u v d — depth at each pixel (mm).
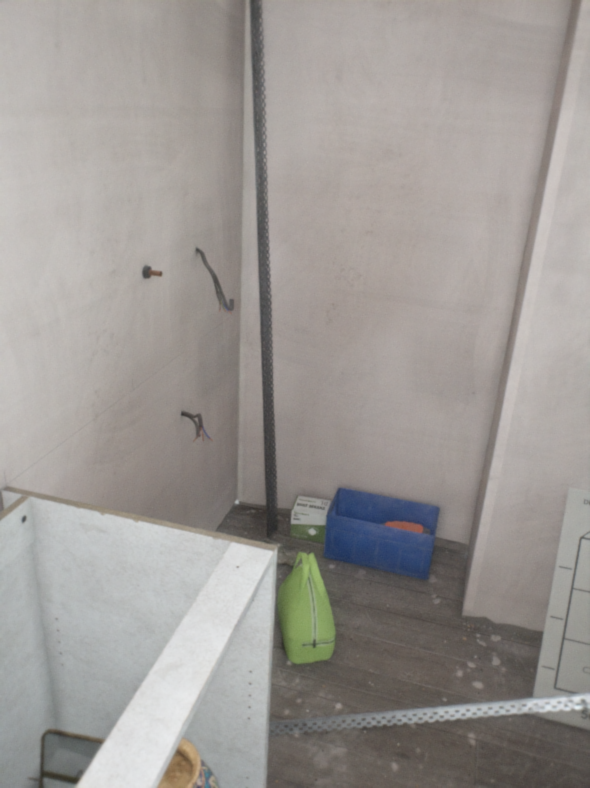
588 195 1659
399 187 2142
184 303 1976
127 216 1586
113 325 1603
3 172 1163
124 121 1508
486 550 2125
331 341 2411
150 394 1854
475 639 2178
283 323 2437
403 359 2360
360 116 2094
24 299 1271
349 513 2649
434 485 2517
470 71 1962
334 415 2522
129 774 767
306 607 1990
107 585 1305
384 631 2190
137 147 1580
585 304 1759
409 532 2374
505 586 2156
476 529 2232
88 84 1357
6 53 1125
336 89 2083
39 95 1221
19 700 1367
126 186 1560
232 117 2103
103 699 1444
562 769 1762
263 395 2412
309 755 1761
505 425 1948
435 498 2537
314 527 2589
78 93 1330
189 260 1962
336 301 2348
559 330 1803
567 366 1834
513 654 2127
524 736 1850
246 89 2159
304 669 2026
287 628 2023
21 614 1325
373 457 2544
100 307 1534
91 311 1501
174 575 1245
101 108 1414
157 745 803
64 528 1278
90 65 1354
